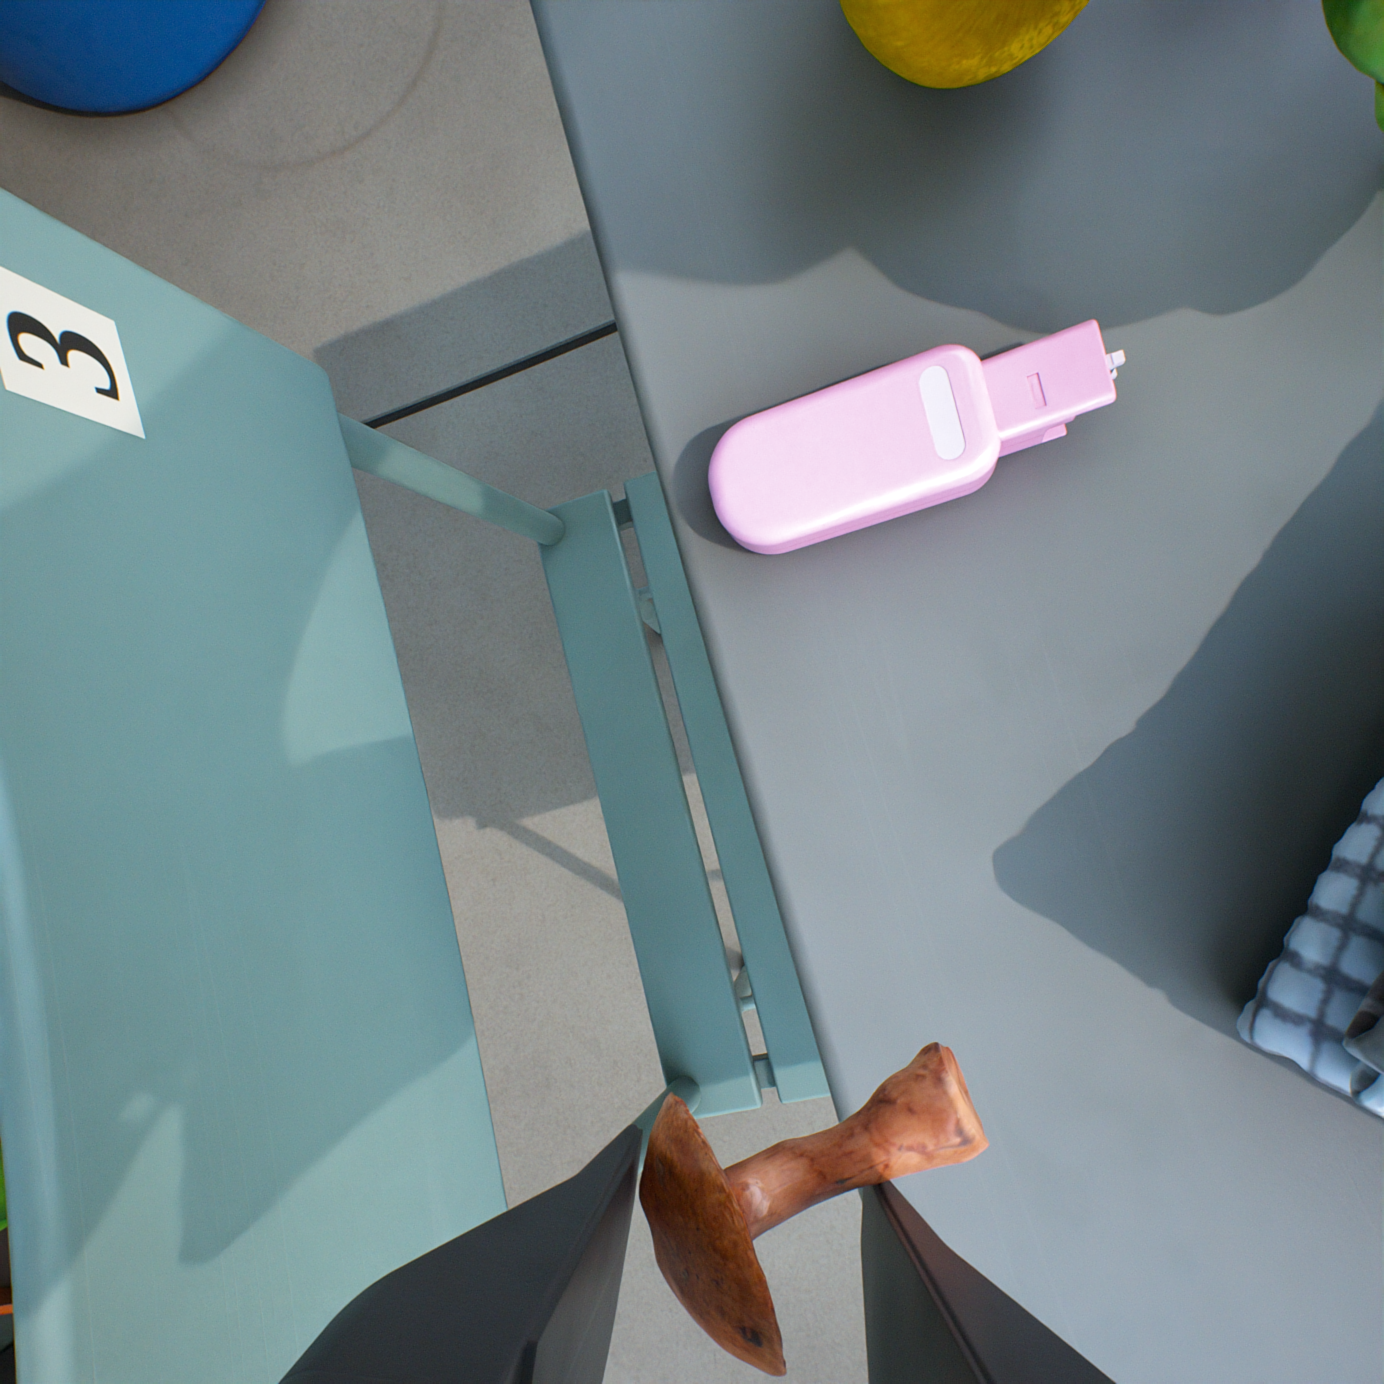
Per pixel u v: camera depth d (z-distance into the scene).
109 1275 0.211
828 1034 0.239
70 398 0.260
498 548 1.084
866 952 0.237
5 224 0.262
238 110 1.195
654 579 0.556
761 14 0.257
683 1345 0.980
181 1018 0.237
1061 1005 0.225
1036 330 0.235
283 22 1.183
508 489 1.084
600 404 1.061
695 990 0.536
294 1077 0.262
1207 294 0.227
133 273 0.295
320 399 0.358
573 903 1.036
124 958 0.228
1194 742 0.221
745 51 0.258
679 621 0.550
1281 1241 0.213
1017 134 0.239
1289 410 0.221
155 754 0.250
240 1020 0.252
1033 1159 0.225
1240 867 0.218
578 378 1.069
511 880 1.057
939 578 0.237
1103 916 0.224
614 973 1.020
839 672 0.242
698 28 0.262
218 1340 0.229
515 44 1.107
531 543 1.074
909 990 0.234
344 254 1.152
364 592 0.347
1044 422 0.217
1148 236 0.231
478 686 1.081
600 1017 1.021
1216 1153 0.217
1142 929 0.222
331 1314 0.257
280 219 1.175
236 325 0.329
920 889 0.234
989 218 0.240
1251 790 0.218
